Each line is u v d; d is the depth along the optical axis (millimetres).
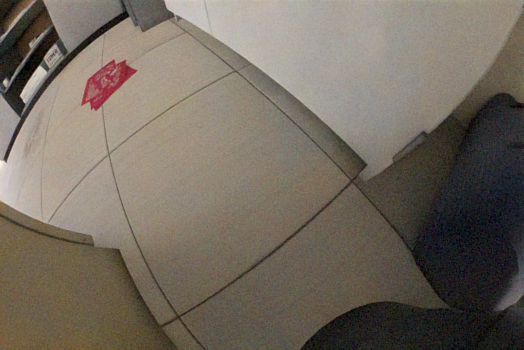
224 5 227
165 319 180
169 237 232
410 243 226
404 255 219
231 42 294
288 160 283
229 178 270
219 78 363
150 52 435
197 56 403
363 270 215
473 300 100
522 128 78
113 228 230
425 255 184
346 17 114
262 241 234
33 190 239
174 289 201
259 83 353
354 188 264
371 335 114
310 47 169
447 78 80
